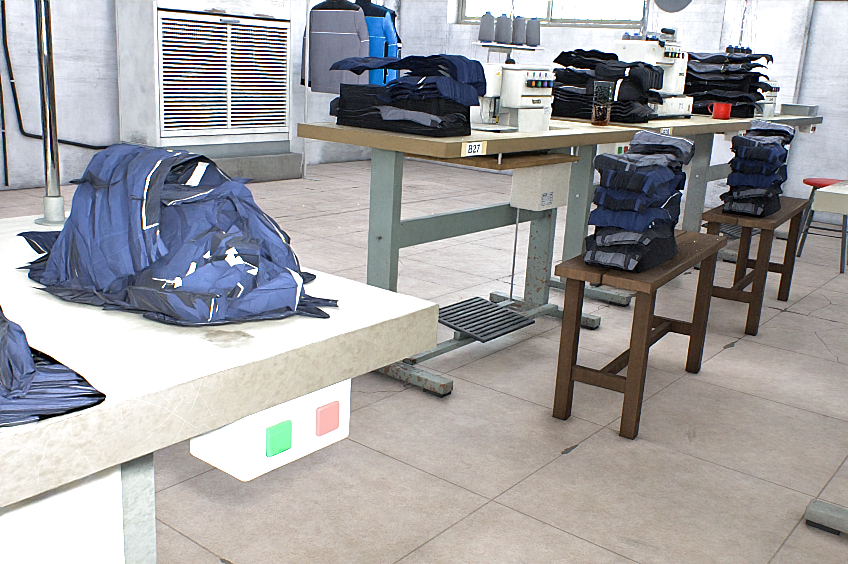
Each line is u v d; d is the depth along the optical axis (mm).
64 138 5582
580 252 3614
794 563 1732
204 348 598
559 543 1756
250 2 5921
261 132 6236
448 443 2183
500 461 2101
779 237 5207
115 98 5810
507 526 1808
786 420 2455
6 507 650
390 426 2263
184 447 2078
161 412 527
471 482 1988
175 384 533
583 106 3460
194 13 5713
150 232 661
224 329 640
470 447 2168
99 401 495
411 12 7808
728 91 4310
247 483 1924
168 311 631
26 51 5274
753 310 3219
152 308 638
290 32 6261
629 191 2141
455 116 2306
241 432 597
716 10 6113
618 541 1776
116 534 736
